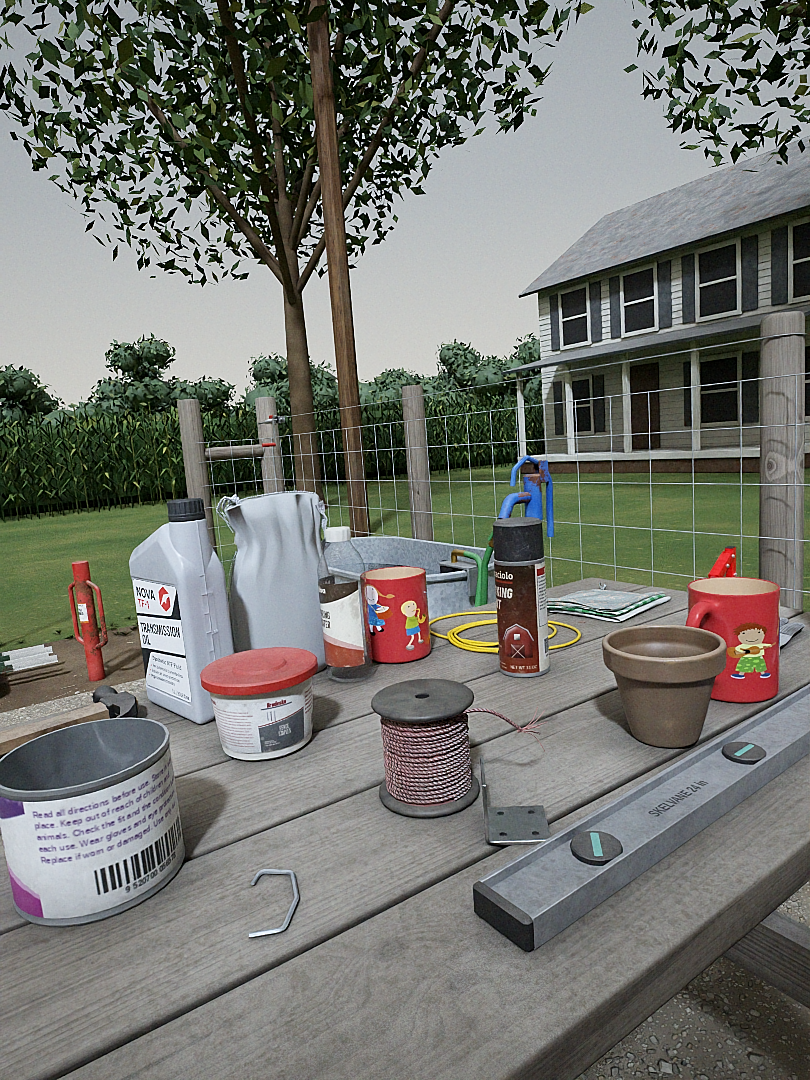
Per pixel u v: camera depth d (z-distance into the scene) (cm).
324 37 713.5
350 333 760.3
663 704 62.6
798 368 180.6
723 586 80.4
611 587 131.8
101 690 85.3
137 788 47.0
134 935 44.3
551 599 117.1
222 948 42.6
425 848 51.7
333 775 64.3
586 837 48.2
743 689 72.9
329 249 745.9
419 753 55.7
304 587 91.2
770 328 181.4
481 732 71.2
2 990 40.2
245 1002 38.2
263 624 87.6
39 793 43.9
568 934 41.6
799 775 57.8
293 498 89.5
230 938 43.4
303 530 91.2
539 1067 33.9
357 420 774.6
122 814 46.2
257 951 42.1
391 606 93.9
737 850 48.4
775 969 87.1
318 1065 33.9
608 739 67.5
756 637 71.9
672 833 48.6
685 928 41.3
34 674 352.8
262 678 66.7
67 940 44.2
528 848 50.7
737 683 73.0
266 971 41.2
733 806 53.7
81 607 329.0
